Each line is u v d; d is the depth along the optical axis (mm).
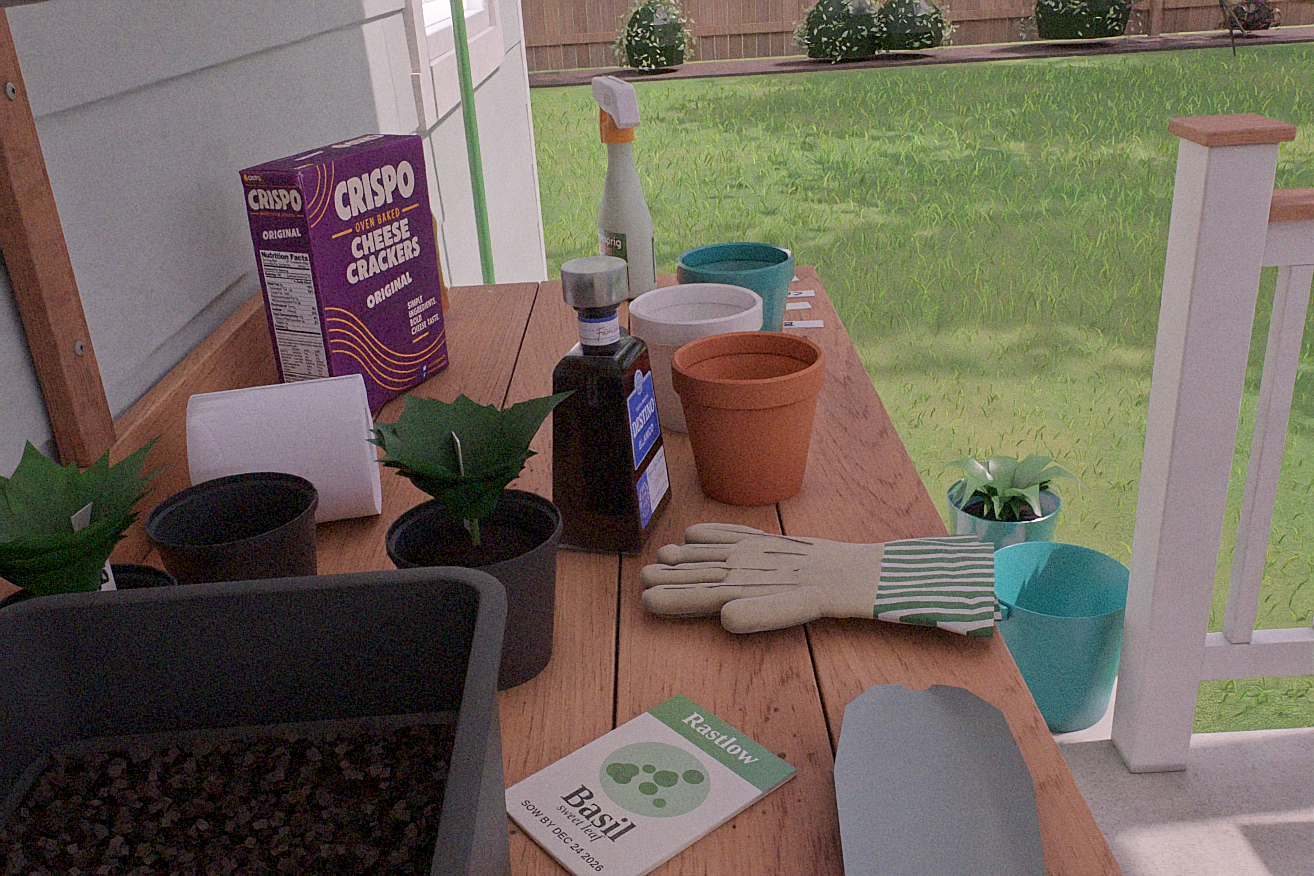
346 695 460
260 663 453
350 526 800
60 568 516
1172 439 1622
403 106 1768
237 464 743
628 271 1243
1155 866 1668
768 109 8780
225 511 689
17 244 660
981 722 552
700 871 488
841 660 622
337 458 755
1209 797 1790
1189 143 1516
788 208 5468
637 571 721
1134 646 1799
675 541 754
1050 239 4844
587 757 555
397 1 1763
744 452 770
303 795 418
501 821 442
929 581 653
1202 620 1736
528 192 3420
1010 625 1897
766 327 1016
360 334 957
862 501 791
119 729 461
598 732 577
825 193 5837
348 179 923
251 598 443
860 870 466
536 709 597
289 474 685
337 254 920
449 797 329
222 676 455
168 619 445
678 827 508
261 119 1134
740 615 636
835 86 9482
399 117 1735
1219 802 1779
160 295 878
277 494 690
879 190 5953
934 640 634
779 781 533
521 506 648
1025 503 2258
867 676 607
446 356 1080
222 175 1022
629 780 538
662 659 632
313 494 669
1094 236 4729
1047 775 530
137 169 858
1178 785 1818
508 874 461
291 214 893
